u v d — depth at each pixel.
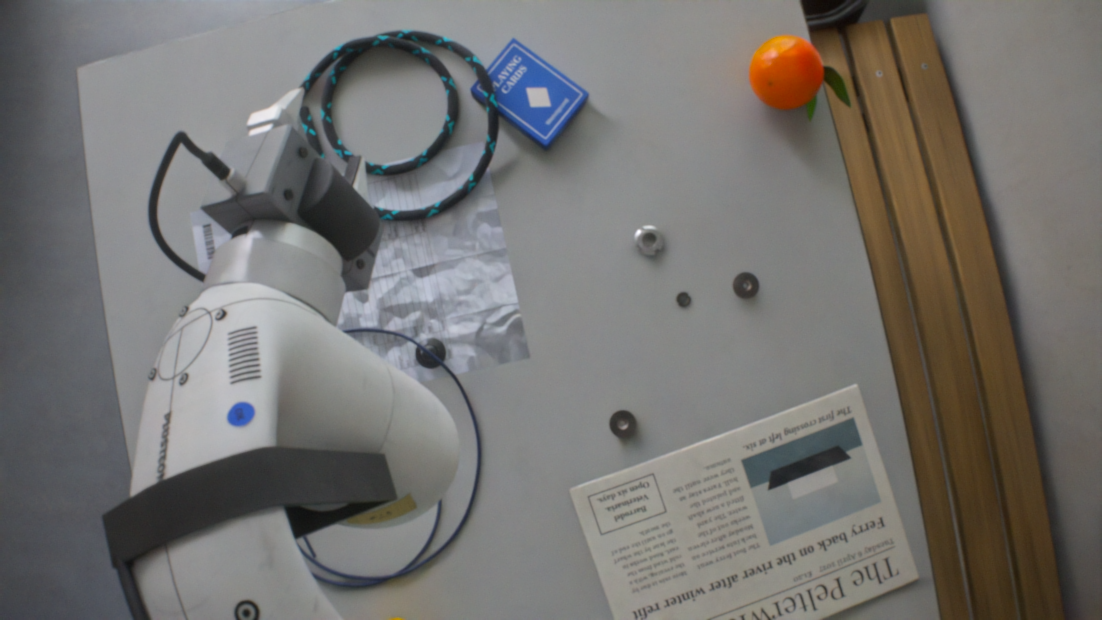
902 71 1.096
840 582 0.732
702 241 0.761
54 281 1.499
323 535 0.739
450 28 0.776
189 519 0.245
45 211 1.510
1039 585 1.030
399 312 0.755
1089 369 0.934
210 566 0.241
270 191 0.403
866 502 0.738
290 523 0.346
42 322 1.493
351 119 0.769
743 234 0.762
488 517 0.741
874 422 0.749
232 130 0.768
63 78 1.531
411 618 0.733
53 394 1.482
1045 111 0.919
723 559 0.734
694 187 0.765
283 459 0.260
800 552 0.734
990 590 1.029
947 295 1.060
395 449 0.336
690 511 0.737
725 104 0.771
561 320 0.755
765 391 0.751
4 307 1.495
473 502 0.742
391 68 0.773
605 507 0.737
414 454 0.345
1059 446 1.028
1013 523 1.037
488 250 0.759
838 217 0.764
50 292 1.498
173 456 0.262
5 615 1.448
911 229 1.067
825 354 0.753
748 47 0.776
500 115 0.763
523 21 0.777
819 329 0.755
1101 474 0.942
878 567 0.733
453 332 0.754
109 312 0.754
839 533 0.736
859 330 0.755
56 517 1.464
